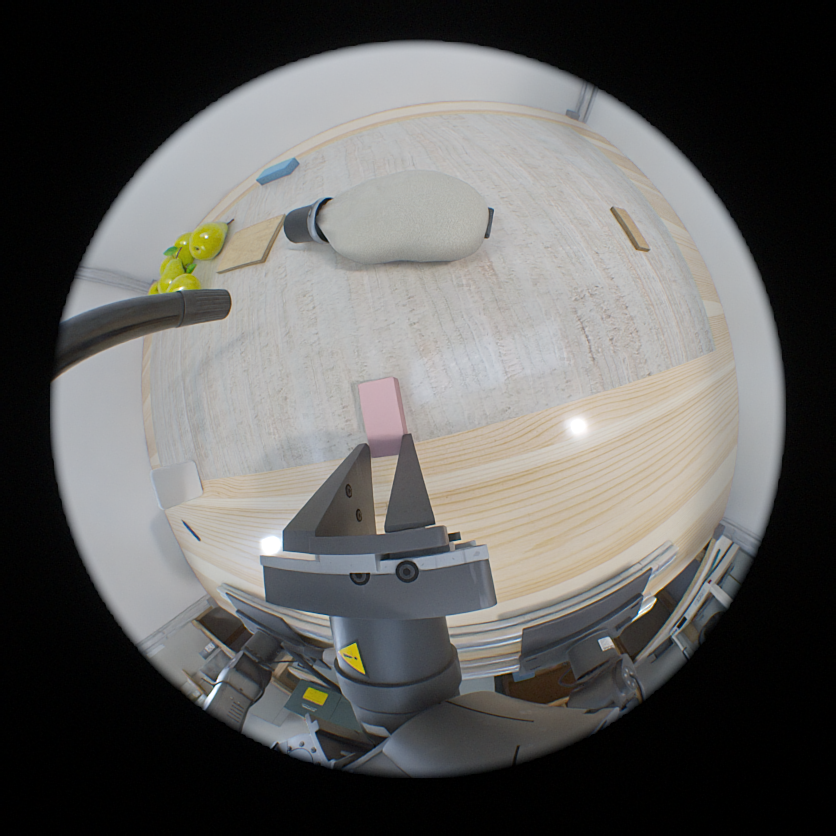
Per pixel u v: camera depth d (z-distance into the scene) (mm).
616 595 120
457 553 63
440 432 177
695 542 115
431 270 171
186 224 211
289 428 198
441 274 170
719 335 98
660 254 118
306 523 79
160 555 222
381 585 60
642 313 138
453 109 139
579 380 157
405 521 72
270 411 202
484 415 171
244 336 205
